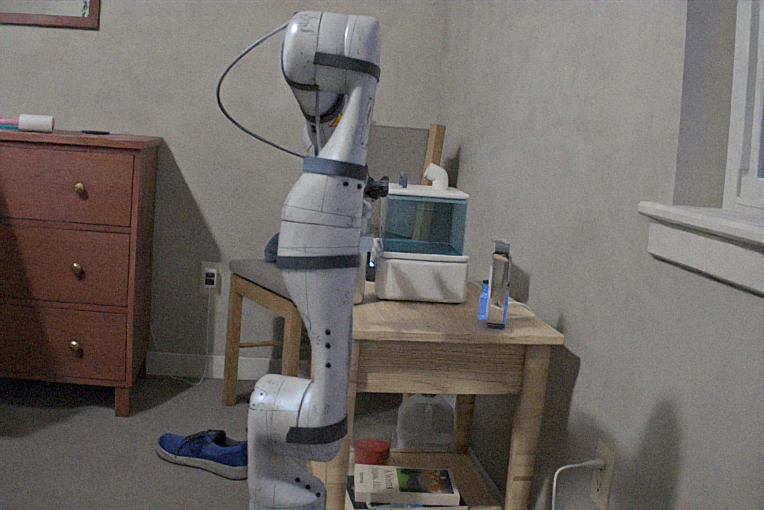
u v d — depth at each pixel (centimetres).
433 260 168.6
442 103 286.8
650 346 125.8
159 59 279.5
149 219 266.8
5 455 201.5
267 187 287.5
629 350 133.0
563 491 154.1
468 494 172.2
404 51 291.0
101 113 277.9
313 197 90.2
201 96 282.3
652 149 130.7
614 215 143.5
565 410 157.7
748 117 117.4
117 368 238.9
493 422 202.7
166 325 285.6
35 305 234.2
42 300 234.9
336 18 92.1
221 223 286.0
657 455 119.4
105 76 277.3
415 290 168.6
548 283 173.5
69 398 250.8
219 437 214.6
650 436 122.4
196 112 282.4
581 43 163.8
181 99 281.4
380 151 269.7
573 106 166.4
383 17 289.2
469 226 240.7
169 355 285.2
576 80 165.5
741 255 100.6
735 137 121.3
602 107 151.8
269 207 288.0
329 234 89.9
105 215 235.7
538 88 188.5
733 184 121.1
